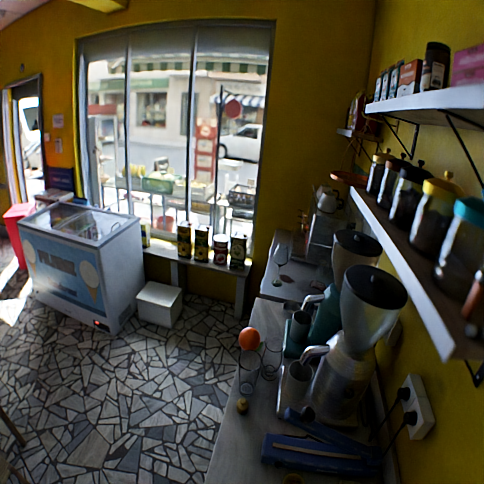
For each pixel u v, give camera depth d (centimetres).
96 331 212.2
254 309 136.1
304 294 149.1
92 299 194.0
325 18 164.8
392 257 58.2
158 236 272.7
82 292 194.2
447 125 64.0
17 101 260.3
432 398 56.6
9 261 270.3
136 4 181.6
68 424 134.1
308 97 190.7
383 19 135.9
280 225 234.8
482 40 44.0
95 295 191.2
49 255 188.8
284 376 95.8
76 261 182.4
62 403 145.3
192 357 208.6
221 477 64.9
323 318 103.0
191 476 128.0
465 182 57.3
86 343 197.8
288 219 231.2
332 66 178.0
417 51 88.2
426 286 43.7
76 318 210.7
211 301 275.9
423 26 80.1
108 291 191.5
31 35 202.6
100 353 192.9
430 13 72.3
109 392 164.9
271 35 182.6
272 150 212.0
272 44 185.3
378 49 148.9
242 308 250.4
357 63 173.0
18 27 199.1
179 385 183.3
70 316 212.3
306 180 215.5
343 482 63.2
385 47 133.5
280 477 66.5
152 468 127.1
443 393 52.5
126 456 129.1
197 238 233.3
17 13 179.4
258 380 98.3
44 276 201.5
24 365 158.7
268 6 169.1
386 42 131.3
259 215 235.3
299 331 109.3
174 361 202.0
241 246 227.5
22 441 105.8
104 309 194.7
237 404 84.7
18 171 293.4
